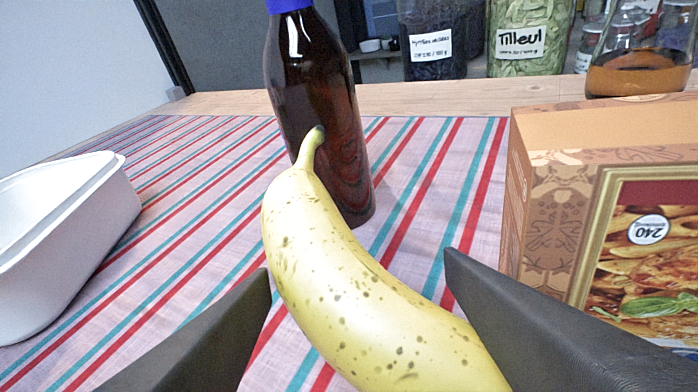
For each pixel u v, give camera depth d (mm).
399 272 224
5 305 219
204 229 314
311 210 116
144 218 353
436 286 209
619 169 73
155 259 290
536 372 59
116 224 318
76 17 624
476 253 225
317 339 99
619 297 93
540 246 90
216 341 72
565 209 82
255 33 1893
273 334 204
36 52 581
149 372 55
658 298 90
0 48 542
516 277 100
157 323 229
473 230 243
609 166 73
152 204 376
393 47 2321
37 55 583
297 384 175
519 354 65
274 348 196
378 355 89
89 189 290
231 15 1739
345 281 99
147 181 432
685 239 78
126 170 479
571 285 95
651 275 87
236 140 491
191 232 314
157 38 736
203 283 253
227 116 601
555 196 80
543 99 403
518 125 94
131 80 720
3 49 545
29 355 228
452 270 107
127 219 334
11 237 331
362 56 2457
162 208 364
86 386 199
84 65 644
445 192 287
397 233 256
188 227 322
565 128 88
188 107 716
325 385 172
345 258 104
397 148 371
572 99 388
